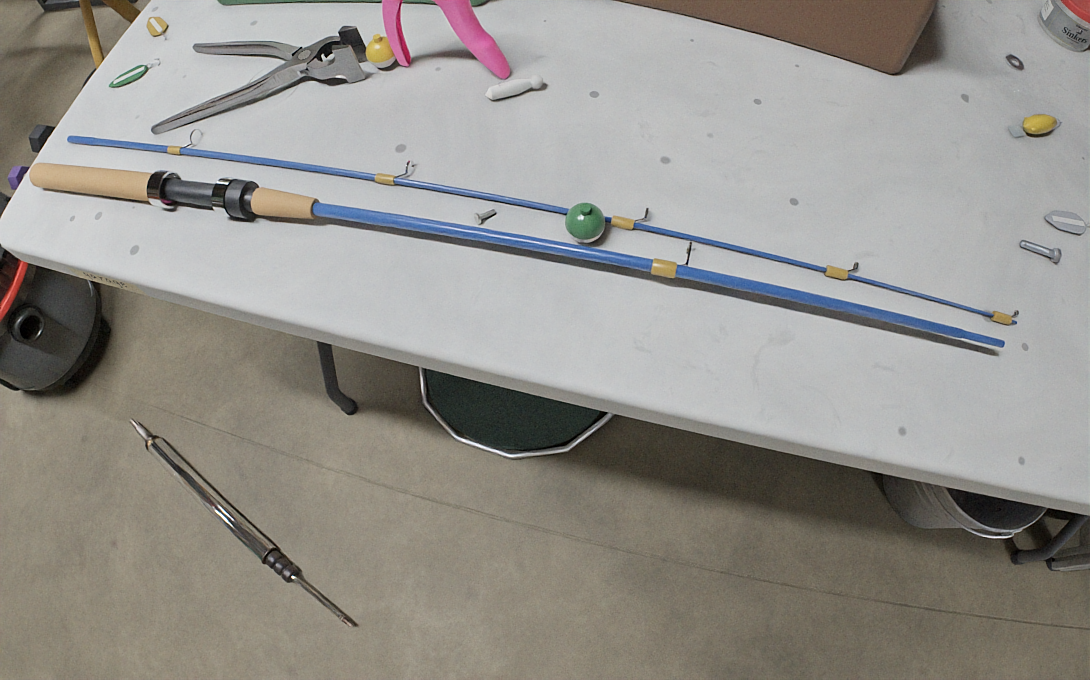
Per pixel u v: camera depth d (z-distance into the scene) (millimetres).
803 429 432
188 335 1292
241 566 1102
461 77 567
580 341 462
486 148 532
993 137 535
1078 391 433
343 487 1160
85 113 586
